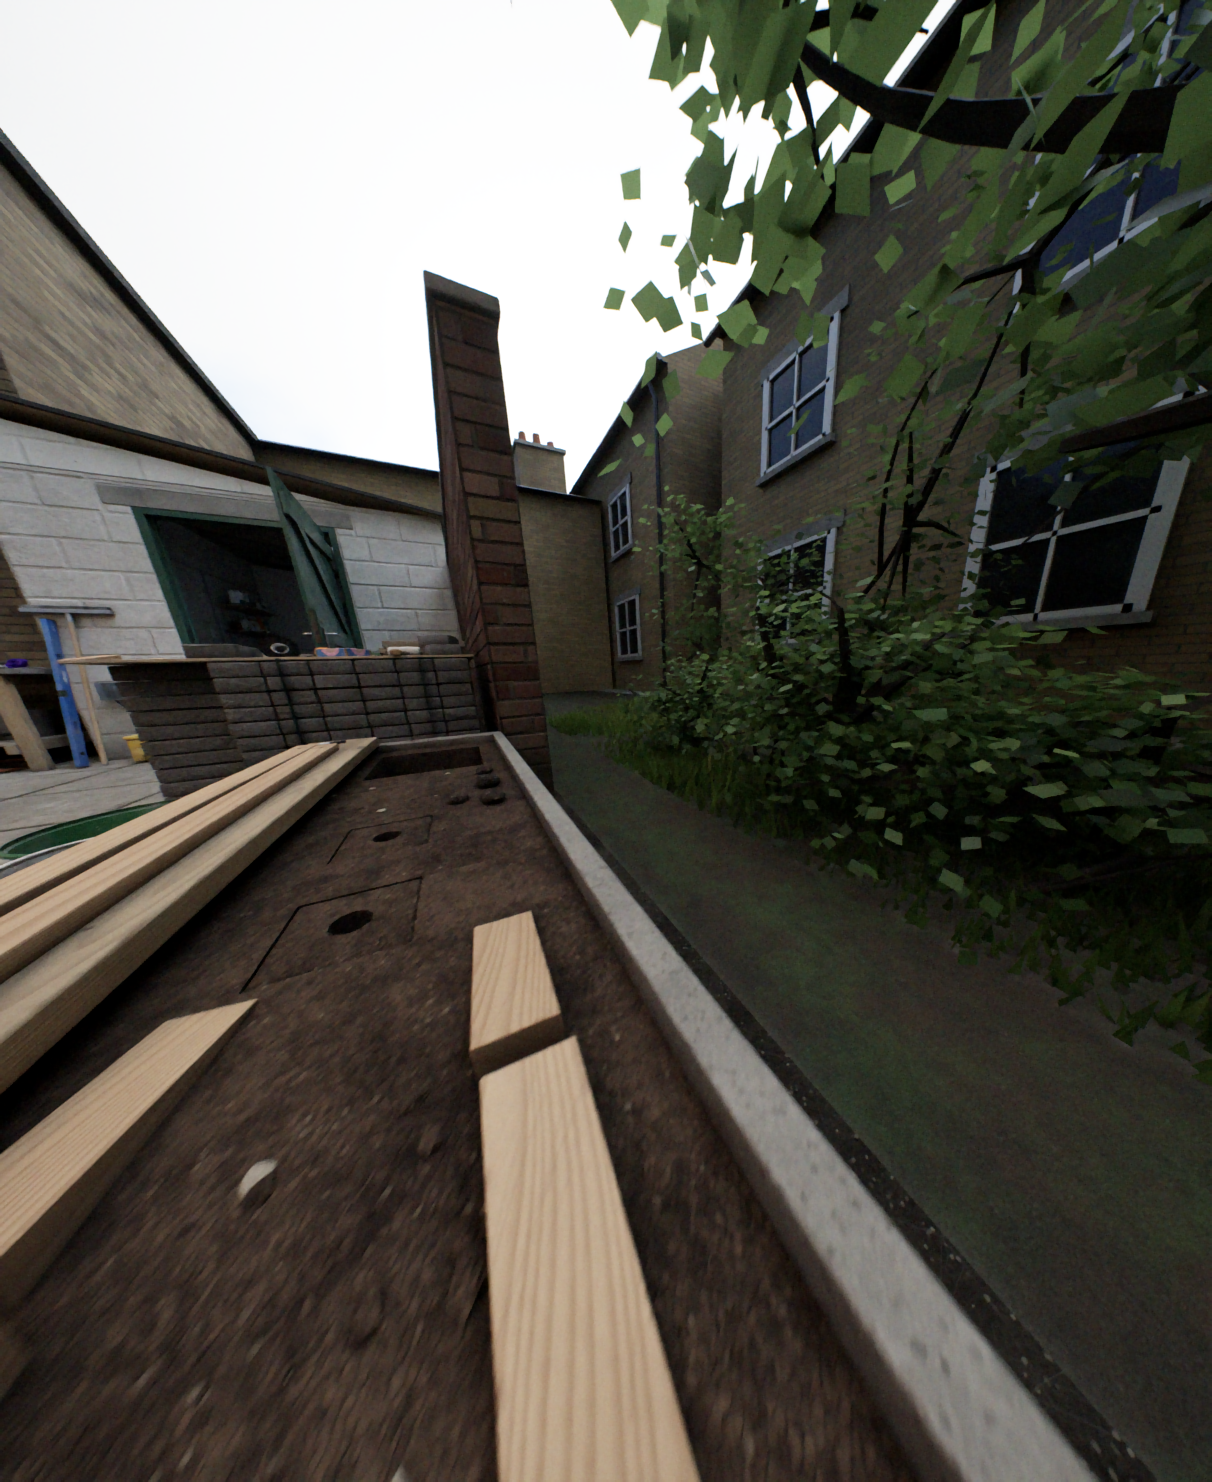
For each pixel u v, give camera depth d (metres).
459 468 0.955
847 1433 0.095
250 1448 0.096
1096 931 0.643
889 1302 0.101
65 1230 0.131
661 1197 0.139
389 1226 0.135
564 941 0.272
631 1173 0.146
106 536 2.199
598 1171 0.136
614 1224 0.124
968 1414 0.086
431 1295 0.118
